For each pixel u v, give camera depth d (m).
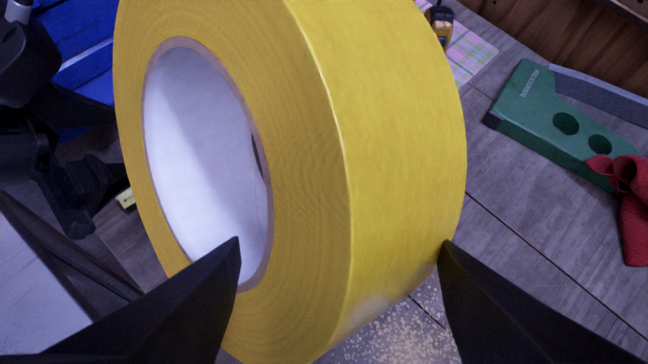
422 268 0.120
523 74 0.527
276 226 0.106
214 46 0.106
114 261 1.307
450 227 0.120
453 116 0.109
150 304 0.087
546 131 0.490
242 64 0.099
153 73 0.139
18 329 0.361
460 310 0.106
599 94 0.531
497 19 0.616
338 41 0.087
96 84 0.417
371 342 0.394
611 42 0.522
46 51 0.236
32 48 0.227
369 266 0.094
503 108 0.502
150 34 0.131
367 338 0.396
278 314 0.117
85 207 0.289
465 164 0.115
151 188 0.165
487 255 0.444
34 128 0.297
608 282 0.439
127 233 0.425
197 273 0.101
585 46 0.549
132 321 0.081
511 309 0.085
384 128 0.090
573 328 0.078
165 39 0.124
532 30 0.588
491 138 0.514
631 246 0.445
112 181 0.309
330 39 0.086
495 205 0.471
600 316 0.422
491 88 0.552
